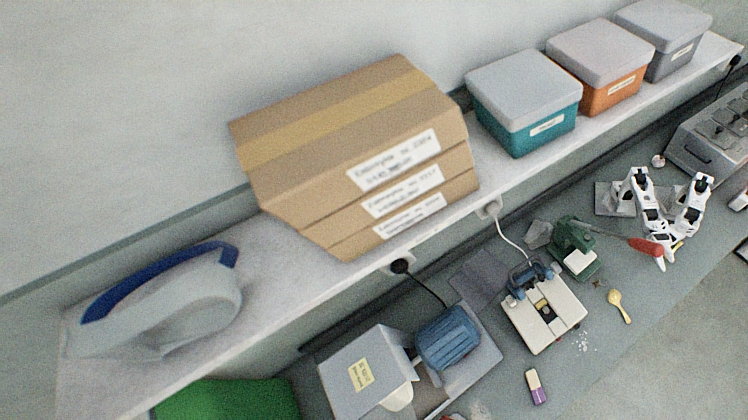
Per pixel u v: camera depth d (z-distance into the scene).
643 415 1.491
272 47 0.323
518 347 0.827
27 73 0.237
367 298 0.817
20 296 0.336
